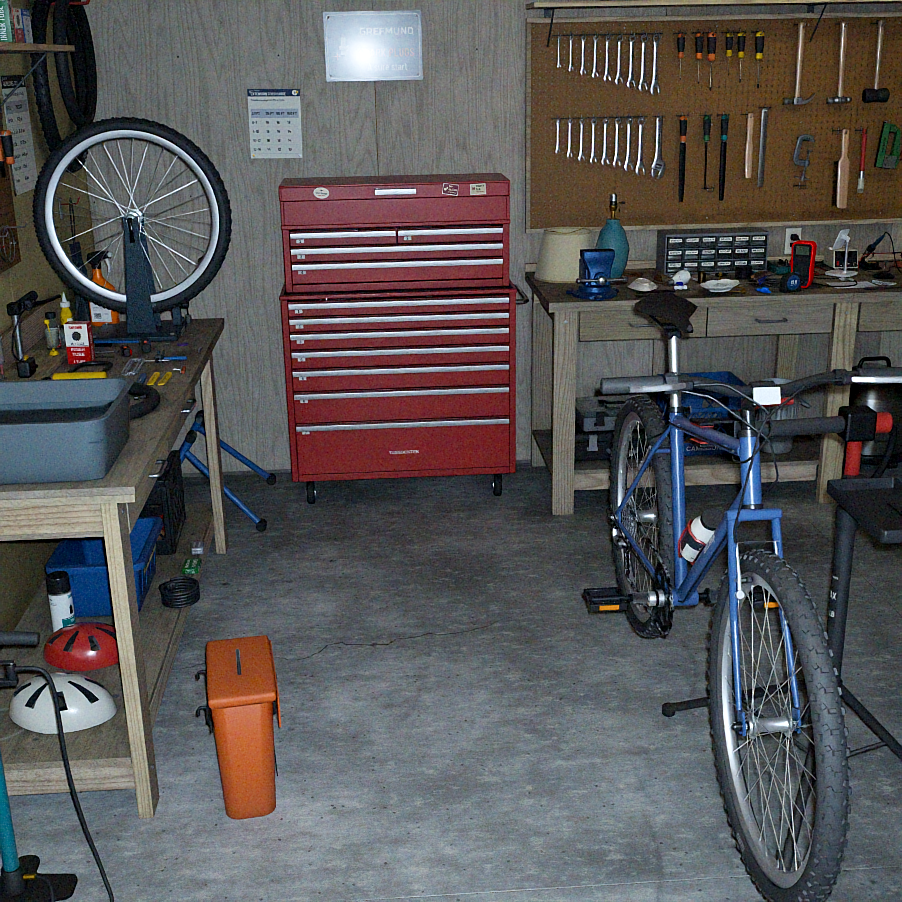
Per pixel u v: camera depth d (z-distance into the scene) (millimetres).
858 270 4815
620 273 4799
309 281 4618
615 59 4841
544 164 4958
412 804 2958
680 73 4837
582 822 2876
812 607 1987
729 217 5087
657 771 3074
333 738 3251
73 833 2871
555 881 2672
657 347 5278
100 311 4187
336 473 4857
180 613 3645
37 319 3995
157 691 3226
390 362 4700
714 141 4978
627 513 3176
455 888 2656
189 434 4668
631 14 4812
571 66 4817
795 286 4561
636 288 4643
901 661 3602
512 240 5076
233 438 5273
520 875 2694
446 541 4559
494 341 4703
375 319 4609
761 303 4522
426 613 3972
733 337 5288
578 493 5031
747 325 4596
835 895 2611
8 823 2598
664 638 3772
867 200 5106
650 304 2819
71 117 4271
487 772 3084
